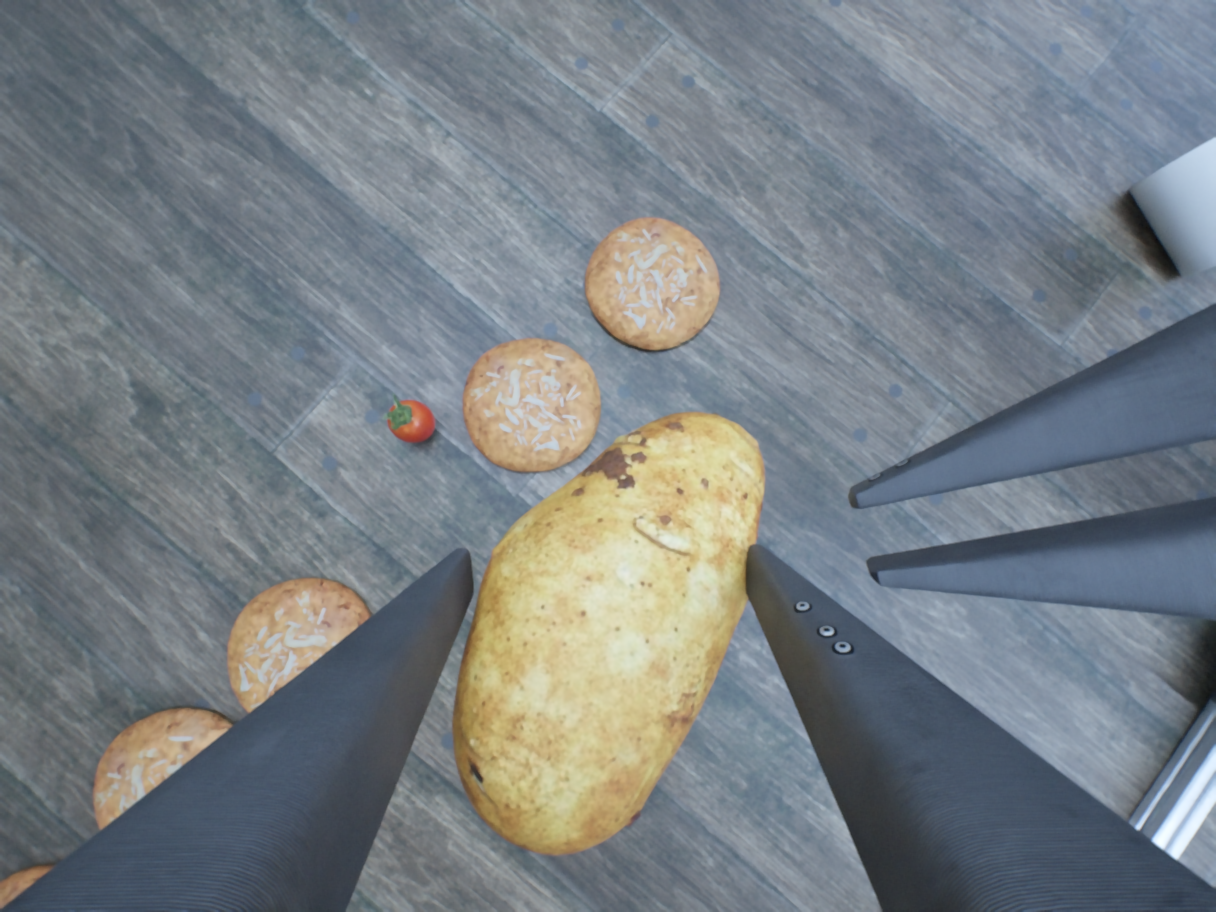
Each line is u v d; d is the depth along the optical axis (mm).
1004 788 63
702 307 382
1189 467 401
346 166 399
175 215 391
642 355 394
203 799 63
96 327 382
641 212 404
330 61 406
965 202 414
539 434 365
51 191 390
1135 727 382
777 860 365
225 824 59
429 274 394
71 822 352
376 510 377
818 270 405
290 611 350
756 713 374
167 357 382
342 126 402
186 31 404
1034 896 51
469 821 360
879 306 404
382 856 357
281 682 343
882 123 418
